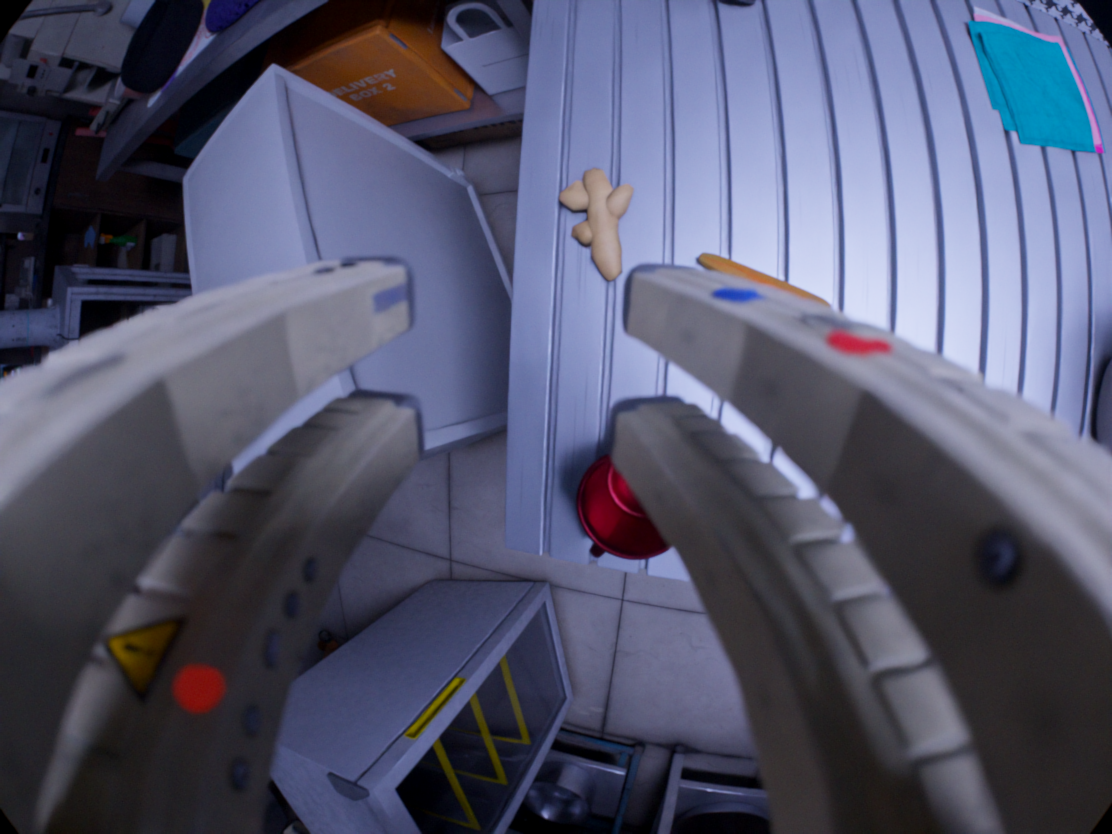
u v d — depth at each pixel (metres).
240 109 0.558
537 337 0.418
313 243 0.546
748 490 0.067
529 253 0.408
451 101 0.842
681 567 0.401
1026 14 0.156
